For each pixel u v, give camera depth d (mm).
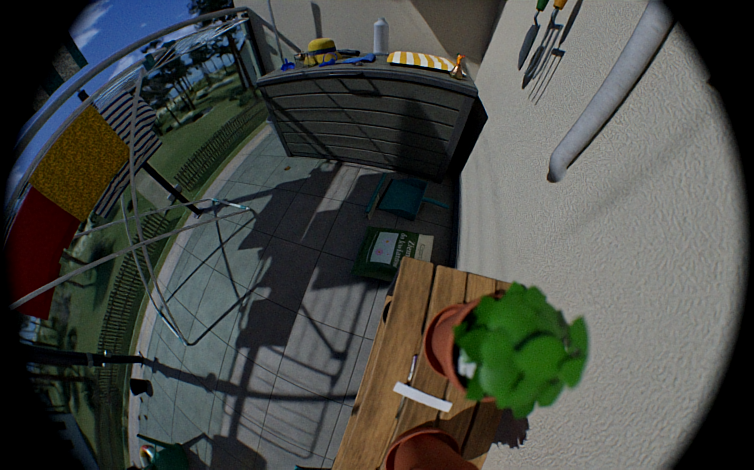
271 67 906
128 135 238
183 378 451
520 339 88
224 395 464
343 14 551
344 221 862
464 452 146
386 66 522
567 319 151
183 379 448
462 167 902
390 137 804
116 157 171
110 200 250
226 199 943
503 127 443
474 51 602
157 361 447
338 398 523
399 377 214
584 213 156
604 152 111
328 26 628
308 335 632
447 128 667
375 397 200
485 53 573
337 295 708
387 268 617
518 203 346
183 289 667
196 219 877
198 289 677
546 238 237
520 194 341
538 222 266
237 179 1023
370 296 709
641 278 60
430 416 184
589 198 146
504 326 99
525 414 76
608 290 100
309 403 505
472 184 701
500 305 109
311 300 695
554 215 223
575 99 142
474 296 266
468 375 123
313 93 654
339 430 458
